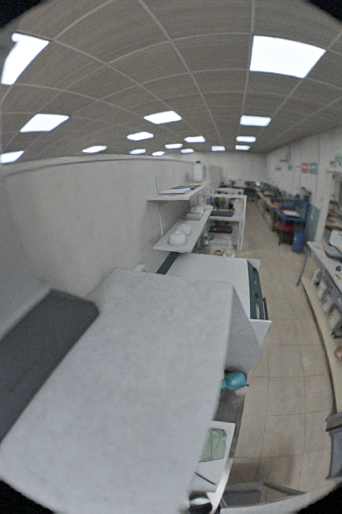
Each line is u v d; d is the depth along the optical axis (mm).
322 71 458
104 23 261
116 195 650
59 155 3848
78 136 2696
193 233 1158
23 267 226
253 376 1352
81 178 459
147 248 976
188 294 508
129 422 192
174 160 1225
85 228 515
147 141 4878
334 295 1297
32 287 245
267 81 996
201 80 1208
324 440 426
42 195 338
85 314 385
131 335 381
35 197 318
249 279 986
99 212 570
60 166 370
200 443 154
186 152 9129
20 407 145
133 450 142
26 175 277
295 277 2718
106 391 246
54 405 190
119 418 197
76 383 250
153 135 4042
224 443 430
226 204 3997
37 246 346
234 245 4091
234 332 640
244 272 1044
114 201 644
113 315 442
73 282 480
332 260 1623
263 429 809
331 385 915
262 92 1283
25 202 293
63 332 310
